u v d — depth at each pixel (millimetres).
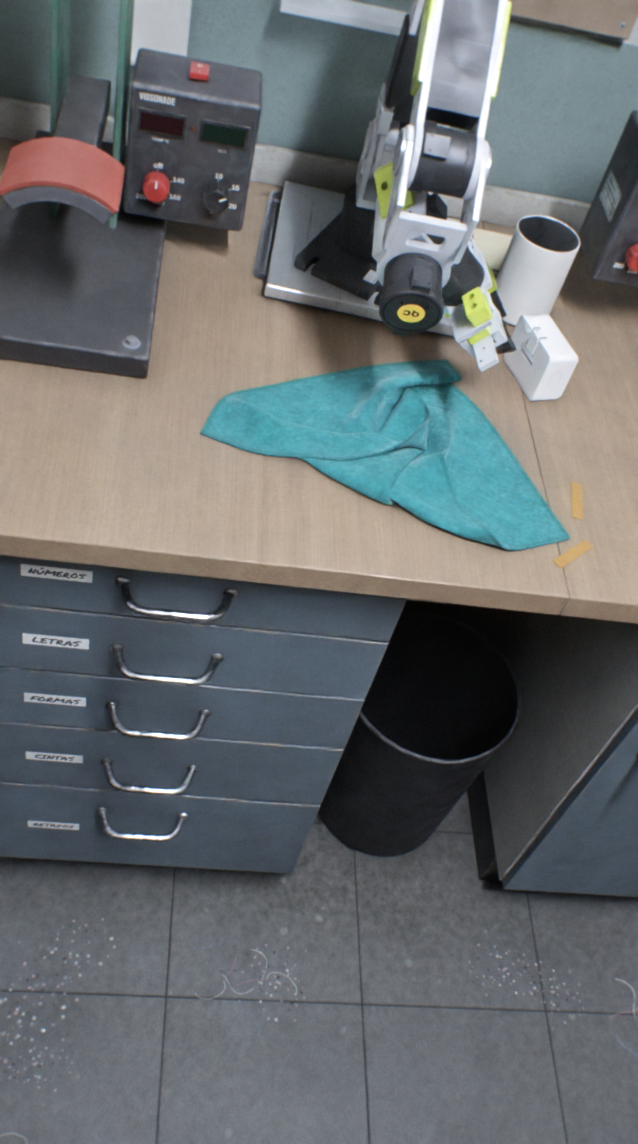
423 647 1705
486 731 1678
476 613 1932
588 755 1405
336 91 1335
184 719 1252
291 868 1581
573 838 1530
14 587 1053
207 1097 1469
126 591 1037
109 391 1085
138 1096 1452
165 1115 1443
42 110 1327
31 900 1595
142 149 1149
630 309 1397
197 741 1291
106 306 1126
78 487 990
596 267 1268
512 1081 1568
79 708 1227
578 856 1577
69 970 1541
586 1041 1630
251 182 1409
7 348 1071
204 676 1130
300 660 1165
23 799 1392
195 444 1061
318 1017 1570
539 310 1295
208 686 1201
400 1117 1503
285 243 1292
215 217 1214
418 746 1871
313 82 1325
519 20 1275
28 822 1442
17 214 1201
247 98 1122
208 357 1153
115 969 1555
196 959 1589
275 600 1081
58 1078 1446
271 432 1078
